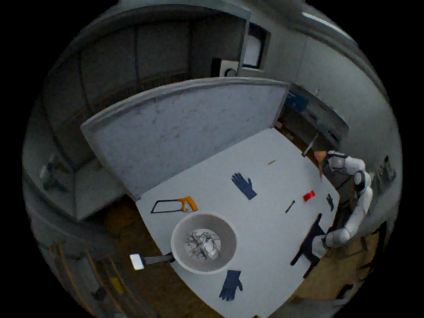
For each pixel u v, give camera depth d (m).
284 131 2.473
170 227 0.701
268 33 1.091
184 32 0.608
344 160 0.507
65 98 0.310
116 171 0.536
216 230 0.661
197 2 0.135
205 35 0.583
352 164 0.421
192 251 0.626
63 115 0.386
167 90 0.424
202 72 0.887
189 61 0.922
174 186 0.872
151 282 0.900
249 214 0.797
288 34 1.053
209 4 0.161
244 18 0.283
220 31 0.480
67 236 0.347
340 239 0.334
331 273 0.788
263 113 1.099
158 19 0.338
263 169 1.036
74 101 0.424
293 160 1.150
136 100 0.368
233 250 0.456
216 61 0.544
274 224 0.758
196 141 0.813
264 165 1.064
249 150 1.153
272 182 0.965
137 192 0.759
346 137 1.382
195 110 0.625
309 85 1.610
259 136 1.304
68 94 0.318
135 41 0.449
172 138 0.665
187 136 0.729
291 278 0.493
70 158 0.649
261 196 0.884
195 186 0.889
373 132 0.633
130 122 0.434
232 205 0.829
